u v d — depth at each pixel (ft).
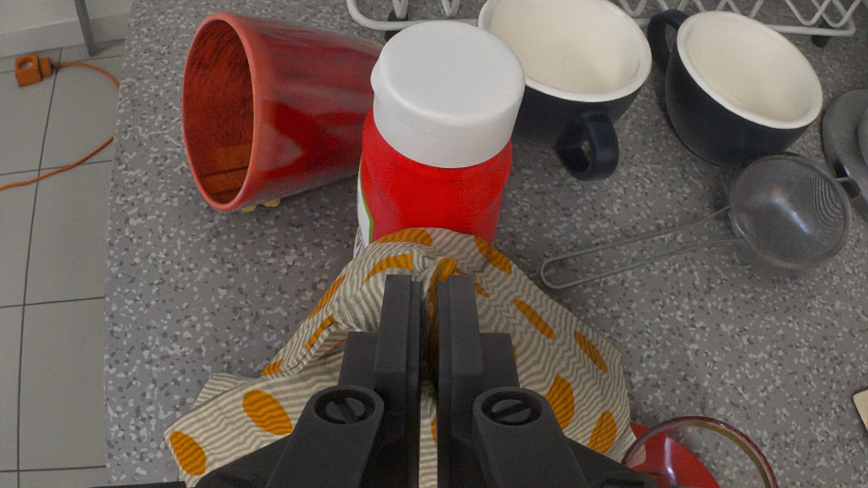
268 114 0.949
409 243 0.687
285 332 1.083
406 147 0.721
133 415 0.976
